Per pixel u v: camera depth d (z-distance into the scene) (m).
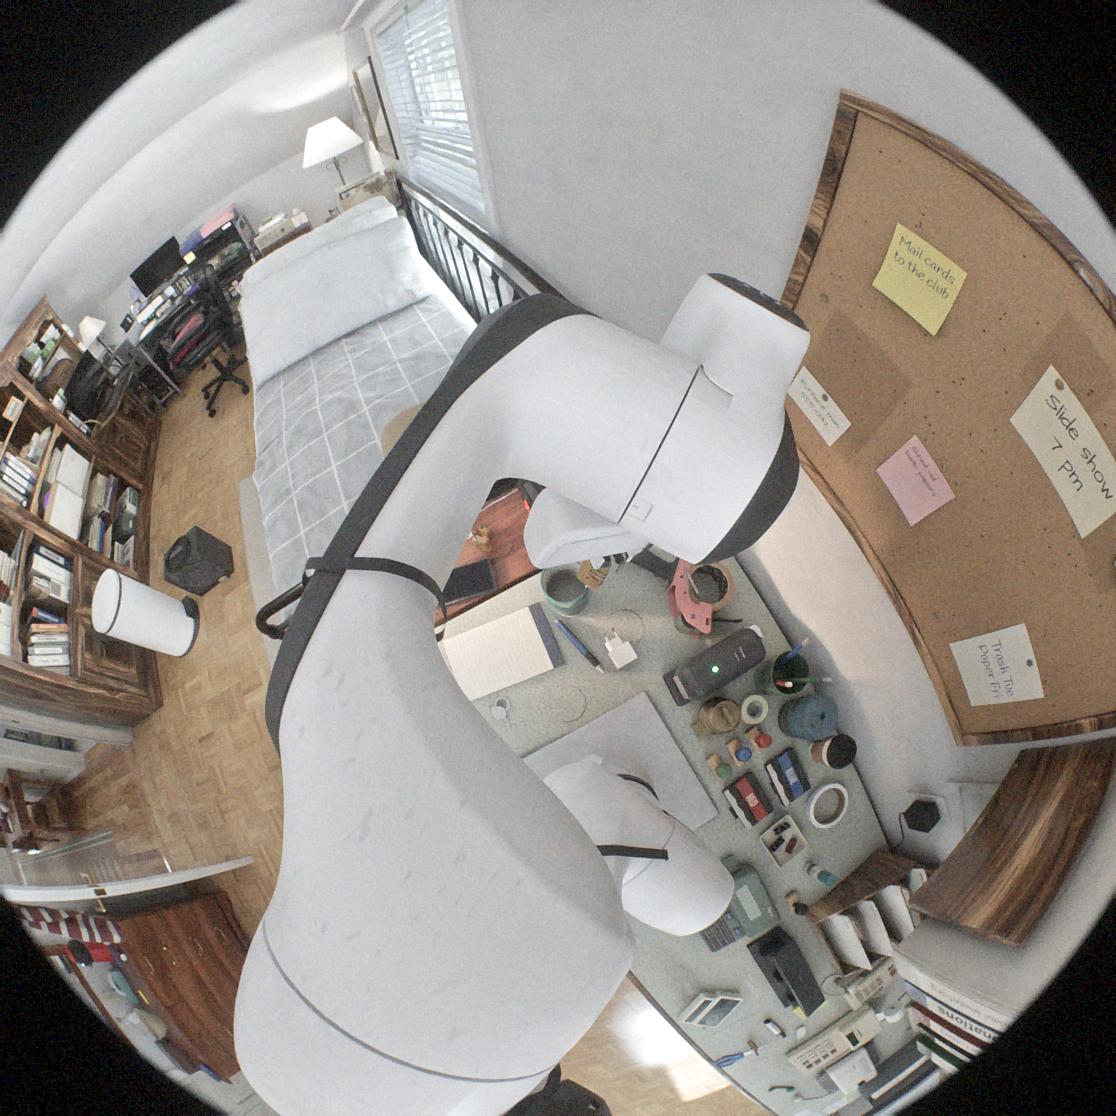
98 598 1.085
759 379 0.175
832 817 0.617
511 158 0.655
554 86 0.371
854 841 0.594
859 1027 0.305
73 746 1.365
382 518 0.130
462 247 1.230
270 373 1.354
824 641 0.657
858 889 0.497
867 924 0.445
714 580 0.813
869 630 0.523
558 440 0.183
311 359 1.413
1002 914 0.086
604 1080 0.767
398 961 0.055
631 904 0.312
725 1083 0.651
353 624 0.108
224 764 1.407
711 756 0.694
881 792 0.594
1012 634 0.246
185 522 1.886
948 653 0.356
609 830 0.324
